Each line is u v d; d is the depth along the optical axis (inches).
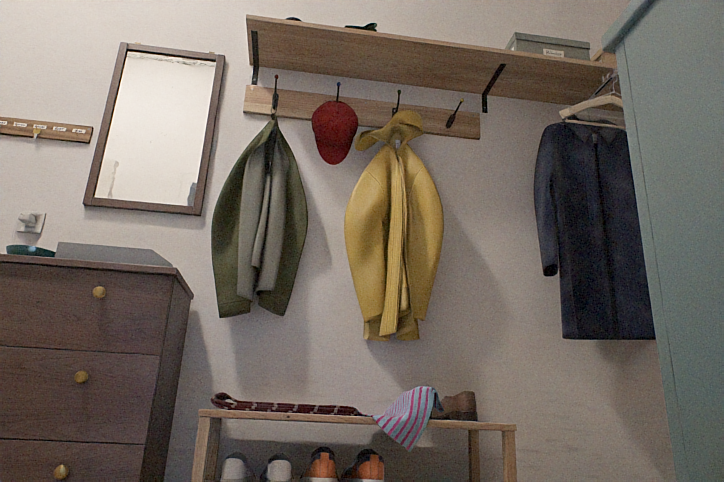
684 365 18.85
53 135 79.40
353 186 84.27
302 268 78.73
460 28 97.77
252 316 75.42
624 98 23.93
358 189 80.46
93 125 81.41
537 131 92.72
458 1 99.82
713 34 18.88
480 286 81.80
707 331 17.96
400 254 76.29
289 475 58.65
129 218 77.50
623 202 83.87
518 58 84.21
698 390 18.12
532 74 87.77
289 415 58.46
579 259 81.29
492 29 98.77
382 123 87.89
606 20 103.57
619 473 75.54
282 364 73.86
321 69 88.94
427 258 77.63
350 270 77.29
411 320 73.28
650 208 21.41
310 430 71.58
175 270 61.67
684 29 20.37
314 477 58.05
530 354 79.39
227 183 76.05
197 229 78.40
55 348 57.59
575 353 80.45
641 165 22.32
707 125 18.78
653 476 76.08
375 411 73.57
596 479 74.81
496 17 99.86
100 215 77.04
